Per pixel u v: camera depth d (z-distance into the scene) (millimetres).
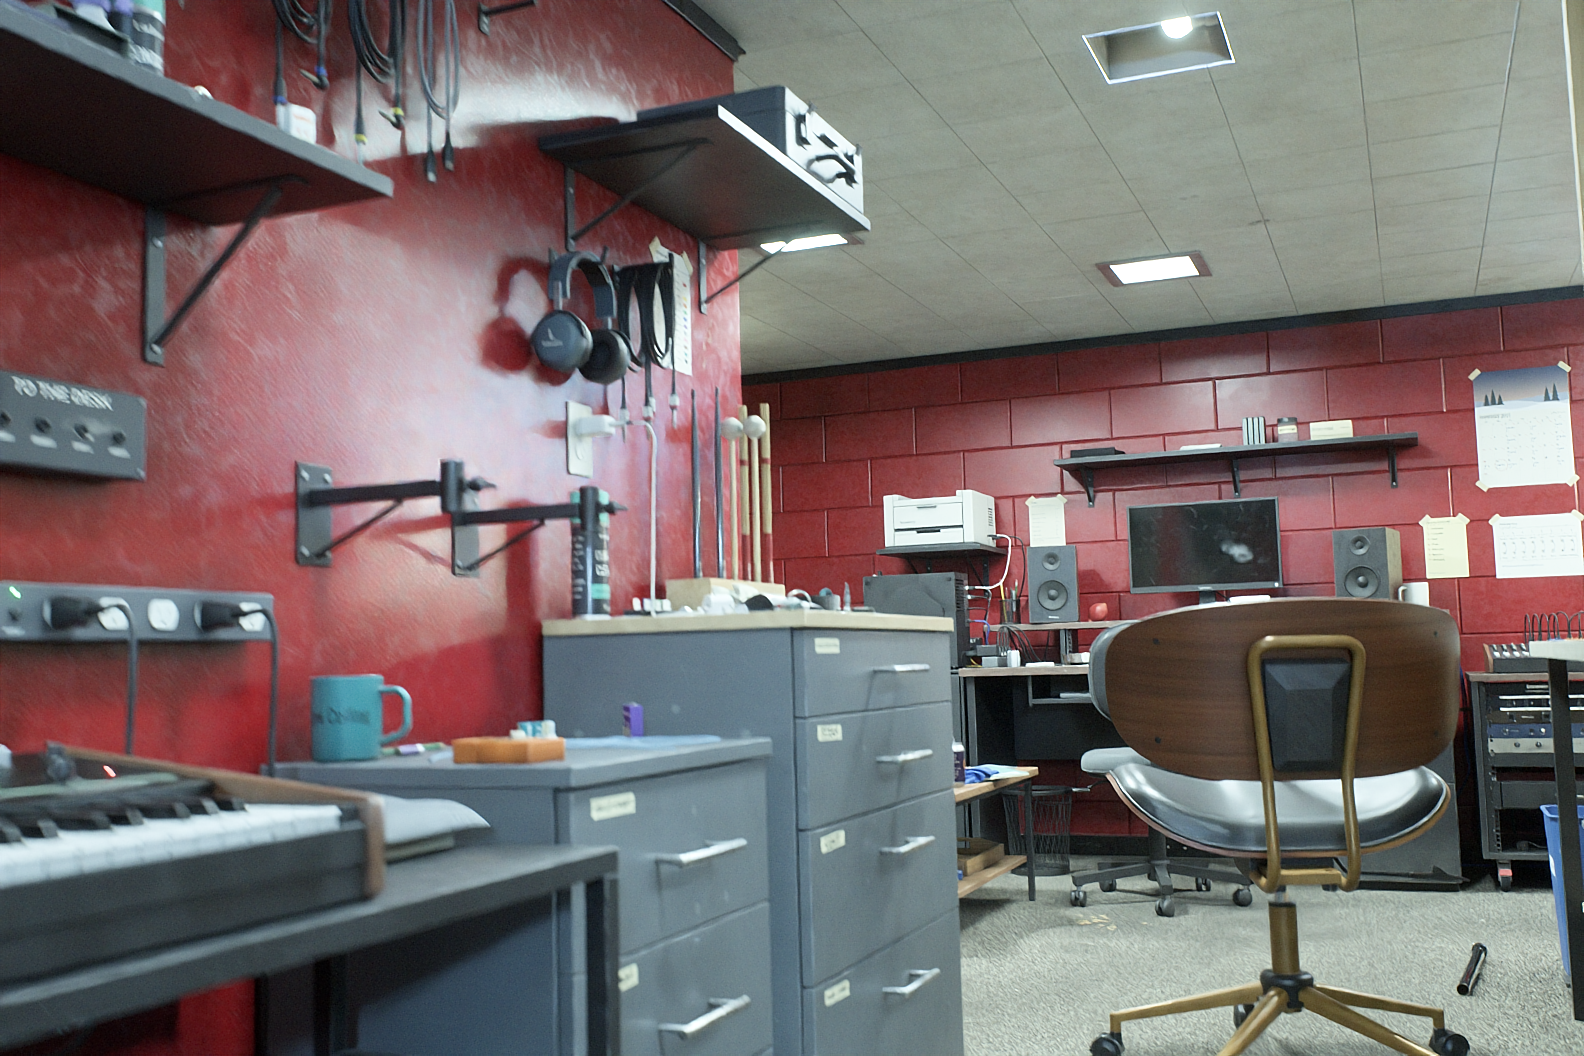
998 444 6120
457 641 2049
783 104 2464
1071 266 4890
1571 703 4666
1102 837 5832
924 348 6121
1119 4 2925
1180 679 2619
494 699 2123
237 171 1491
